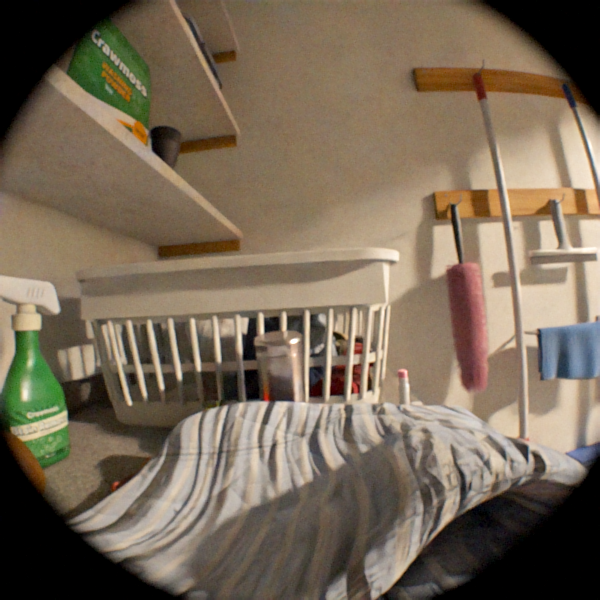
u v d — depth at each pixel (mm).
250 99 862
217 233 741
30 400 277
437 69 811
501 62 815
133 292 410
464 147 804
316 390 420
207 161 856
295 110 848
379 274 398
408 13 850
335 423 267
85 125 276
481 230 783
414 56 836
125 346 671
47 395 299
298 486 202
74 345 518
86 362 544
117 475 283
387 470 128
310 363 406
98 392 551
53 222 483
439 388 761
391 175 813
